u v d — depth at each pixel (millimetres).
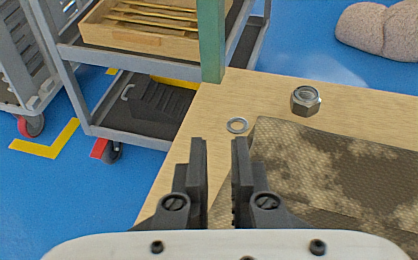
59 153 1467
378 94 527
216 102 532
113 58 995
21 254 1192
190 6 1178
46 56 1418
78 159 1443
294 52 1825
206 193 156
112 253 95
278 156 438
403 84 1637
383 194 411
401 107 508
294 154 441
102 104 1357
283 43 1878
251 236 98
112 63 1010
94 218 1268
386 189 412
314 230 100
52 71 1471
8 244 1217
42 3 943
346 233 98
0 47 1182
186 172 160
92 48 1069
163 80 1443
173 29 1054
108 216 1271
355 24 1731
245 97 536
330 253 93
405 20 1578
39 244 1213
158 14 1092
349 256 92
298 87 504
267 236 98
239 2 1199
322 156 442
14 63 1256
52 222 1265
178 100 1331
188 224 129
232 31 1098
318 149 444
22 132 1455
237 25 1049
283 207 130
